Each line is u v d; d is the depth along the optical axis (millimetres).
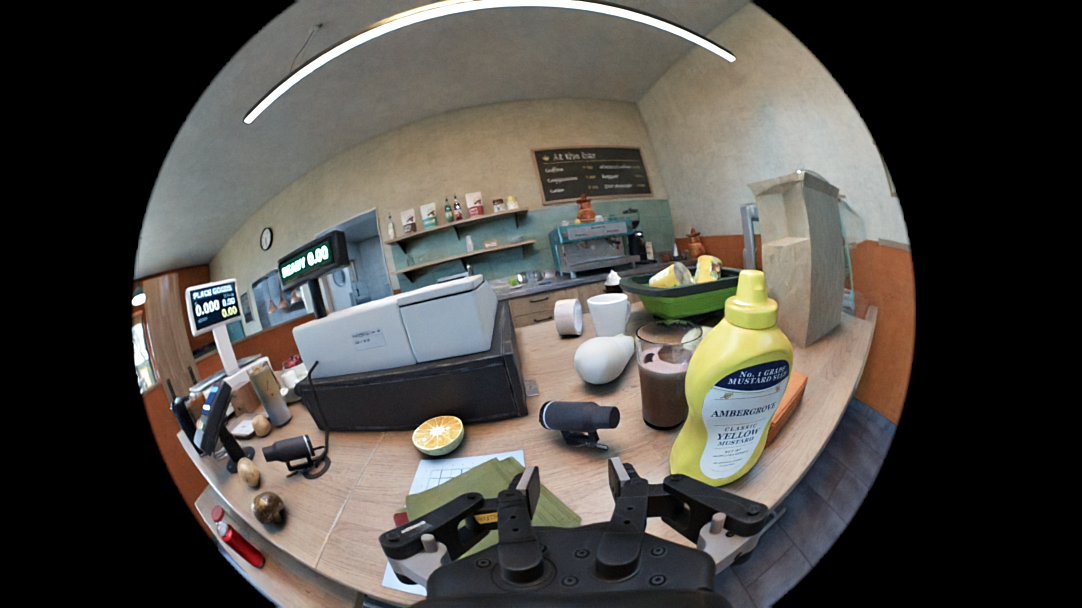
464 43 938
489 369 298
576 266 1867
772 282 304
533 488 109
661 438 213
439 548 53
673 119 1616
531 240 2105
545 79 1603
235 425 243
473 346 310
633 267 1958
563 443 250
